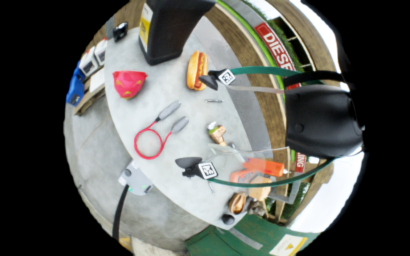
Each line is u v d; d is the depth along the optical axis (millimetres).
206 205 281
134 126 183
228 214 322
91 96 269
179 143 252
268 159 583
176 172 239
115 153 546
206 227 1019
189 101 274
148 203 654
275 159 417
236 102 1484
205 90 307
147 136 203
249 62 278
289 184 2016
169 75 238
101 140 443
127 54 144
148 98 206
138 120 190
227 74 119
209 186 296
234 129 372
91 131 344
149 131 207
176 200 225
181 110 259
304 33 68
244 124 1565
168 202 798
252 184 68
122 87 117
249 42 225
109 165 471
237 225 881
